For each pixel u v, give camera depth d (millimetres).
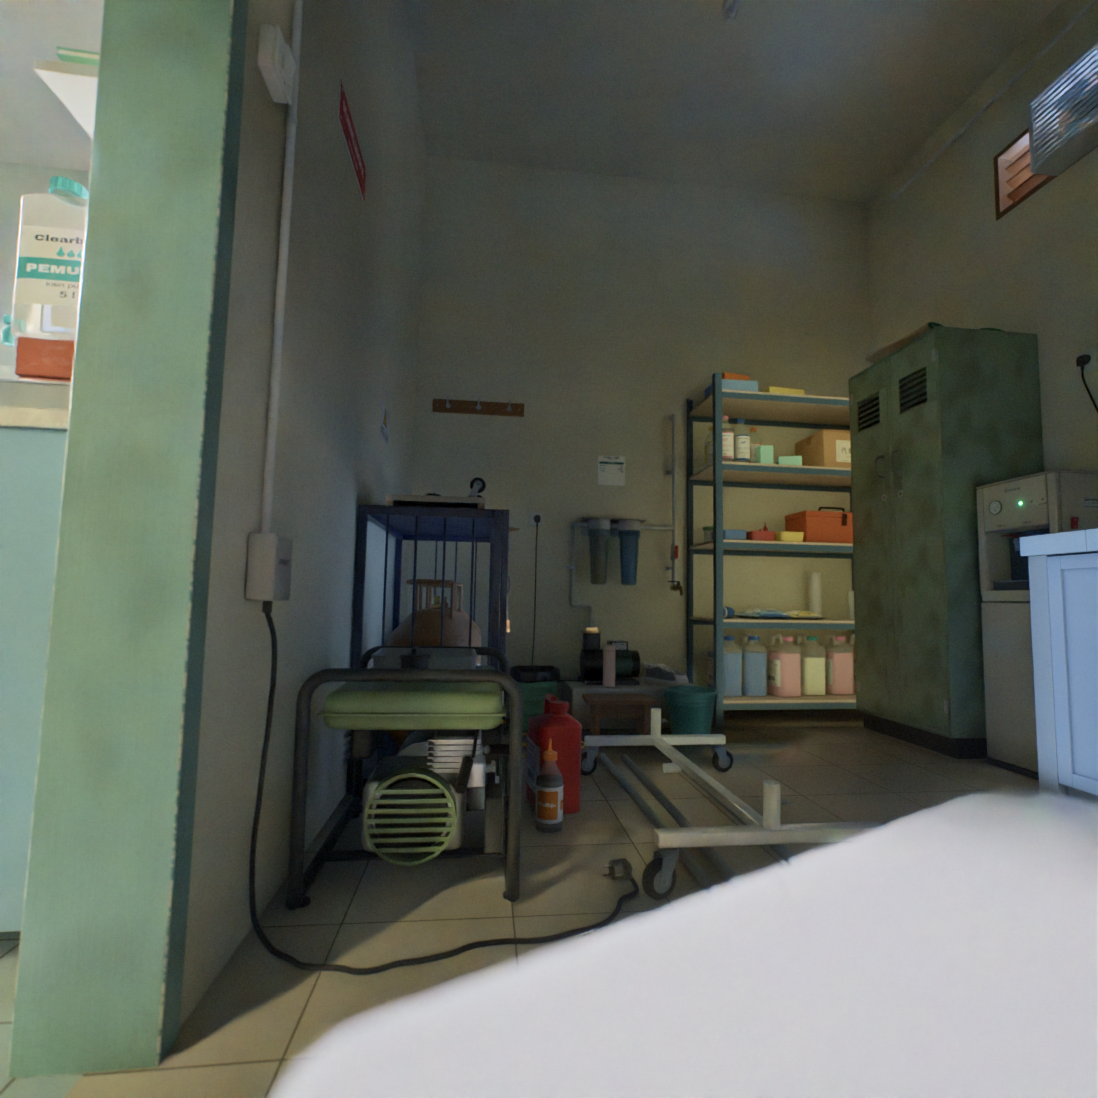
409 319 2722
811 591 3137
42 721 711
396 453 2465
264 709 1028
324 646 1416
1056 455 2266
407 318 2655
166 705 728
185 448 756
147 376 757
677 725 2469
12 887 824
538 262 3194
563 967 180
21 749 839
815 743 2396
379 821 1086
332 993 832
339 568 1544
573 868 1239
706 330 3278
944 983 176
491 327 3133
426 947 946
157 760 722
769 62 2582
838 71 2620
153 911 708
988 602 2170
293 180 1093
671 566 3145
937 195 2915
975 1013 164
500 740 1412
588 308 3206
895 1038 154
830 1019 160
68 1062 685
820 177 3269
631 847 1351
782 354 3322
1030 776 1955
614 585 3100
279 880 1128
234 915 920
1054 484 1903
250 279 913
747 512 3220
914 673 2370
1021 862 261
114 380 752
